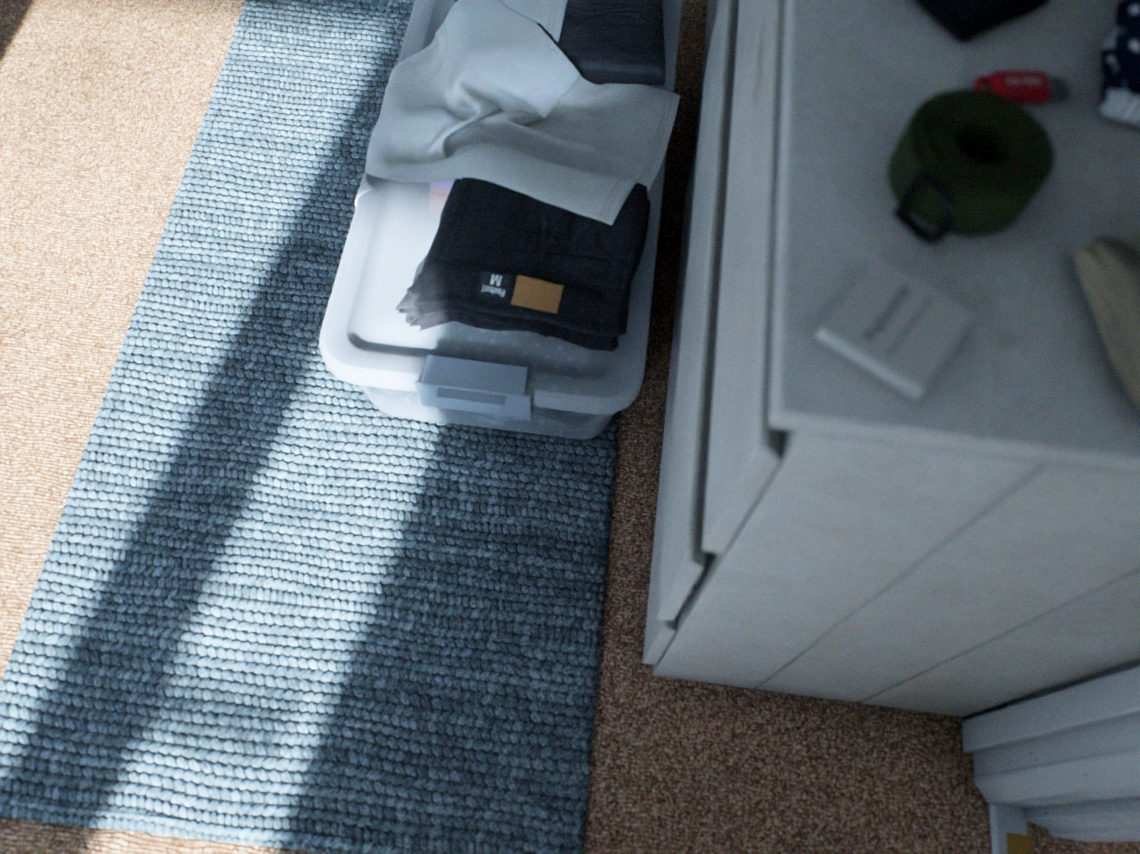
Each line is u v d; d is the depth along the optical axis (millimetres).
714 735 1075
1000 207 479
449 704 1076
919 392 447
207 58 1505
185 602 1117
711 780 1054
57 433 1213
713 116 941
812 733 1080
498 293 1035
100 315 1292
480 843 1013
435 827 1019
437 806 1028
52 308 1294
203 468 1192
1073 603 659
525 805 1031
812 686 1043
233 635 1102
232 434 1214
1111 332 463
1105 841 996
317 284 1318
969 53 561
